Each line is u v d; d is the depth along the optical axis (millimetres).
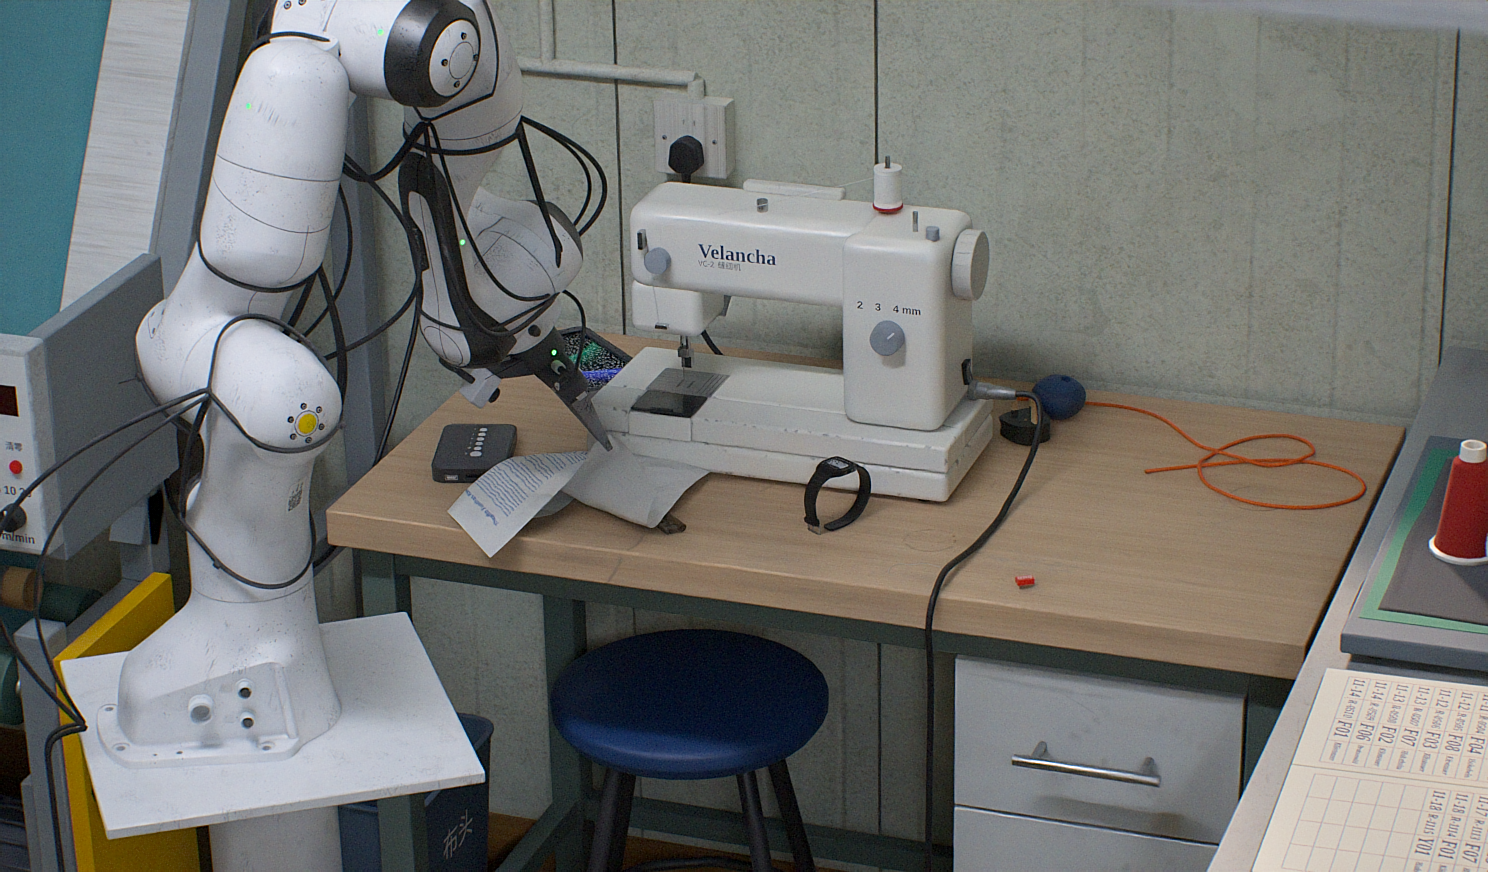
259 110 3010
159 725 3159
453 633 4387
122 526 3706
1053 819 3565
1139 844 3534
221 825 3239
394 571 3721
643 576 3577
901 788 4247
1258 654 3371
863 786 4264
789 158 3980
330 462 4353
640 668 3973
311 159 3022
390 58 3034
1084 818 3544
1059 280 3922
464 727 4181
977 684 3528
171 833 3787
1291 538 3567
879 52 3893
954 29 3852
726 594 3551
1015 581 3479
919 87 3893
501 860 4486
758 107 3969
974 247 3604
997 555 3547
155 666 3162
